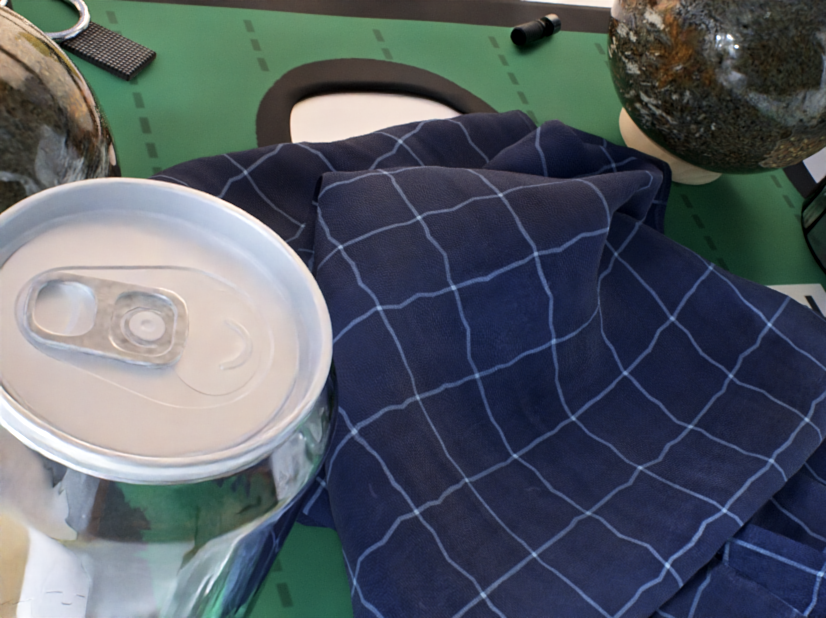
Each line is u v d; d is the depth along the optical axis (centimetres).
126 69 46.1
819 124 48.5
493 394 41.3
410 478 36.9
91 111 32.6
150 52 47.1
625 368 44.2
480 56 54.8
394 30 53.9
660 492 40.9
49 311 20.7
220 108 47.3
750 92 47.2
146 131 45.3
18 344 20.1
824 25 46.7
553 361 42.1
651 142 52.3
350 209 42.4
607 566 38.3
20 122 30.2
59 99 31.4
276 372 21.2
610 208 42.7
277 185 45.4
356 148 47.2
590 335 43.1
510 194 43.1
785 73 46.9
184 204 22.7
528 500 39.8
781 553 40.7
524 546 38.1
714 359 45.4
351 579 35.8
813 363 46.1
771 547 40.8
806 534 43.7
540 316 41.5
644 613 37.9
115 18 48.4
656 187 45.9
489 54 55.1
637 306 45.2
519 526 38.7
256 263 22.8
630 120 54.1
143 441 19.6
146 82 46.6
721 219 53.6
